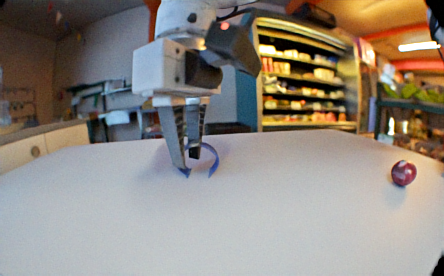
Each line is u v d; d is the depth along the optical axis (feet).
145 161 0.927
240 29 0.300
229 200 0.504
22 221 0.179
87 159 0.962
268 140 1.367
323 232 0.287
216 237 0.338
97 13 5.292
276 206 0.443
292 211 0.404
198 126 0.725
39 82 5.082
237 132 4.668
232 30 0.306
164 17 0.437
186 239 0.331
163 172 0.757
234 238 0.331
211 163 0.868
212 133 4.610
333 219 0.320
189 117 0.735
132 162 0.909
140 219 0.394
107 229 0.324
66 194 0.449
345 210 0.338
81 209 0.381
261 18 4.263
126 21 6.426
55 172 0.656
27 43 2.795
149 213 0.428
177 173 0.744
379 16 3.313
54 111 7.138
